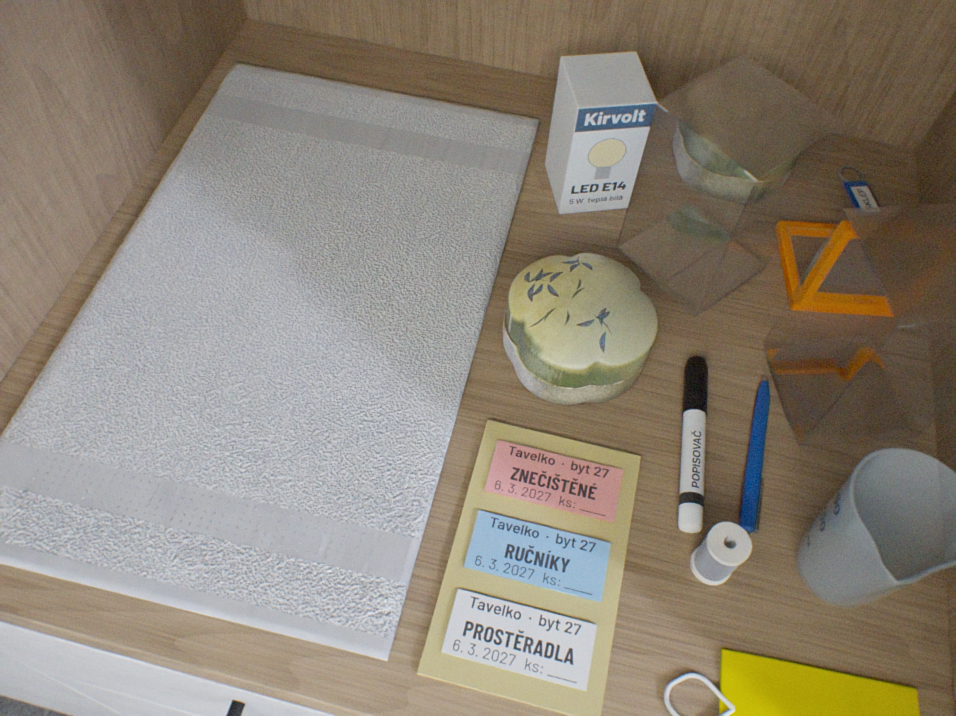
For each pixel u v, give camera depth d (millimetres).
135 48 654
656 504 558
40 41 547
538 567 525
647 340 557
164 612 505
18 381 589
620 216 703
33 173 570
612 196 692
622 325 553
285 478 553
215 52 781
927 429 600
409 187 706
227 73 772
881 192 733
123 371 593
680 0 702
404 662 495
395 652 498
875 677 502
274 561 521
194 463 556
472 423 586
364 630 499
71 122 598
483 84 790
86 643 515
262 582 513
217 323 619
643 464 574
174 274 643
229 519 535
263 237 667
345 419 578
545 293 564
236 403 583
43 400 576
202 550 523
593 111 609
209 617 504
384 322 627
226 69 785
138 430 568
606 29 742
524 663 492
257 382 593
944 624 522
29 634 544
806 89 742
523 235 686
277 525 534
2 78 522
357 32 811
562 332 548
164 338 610
